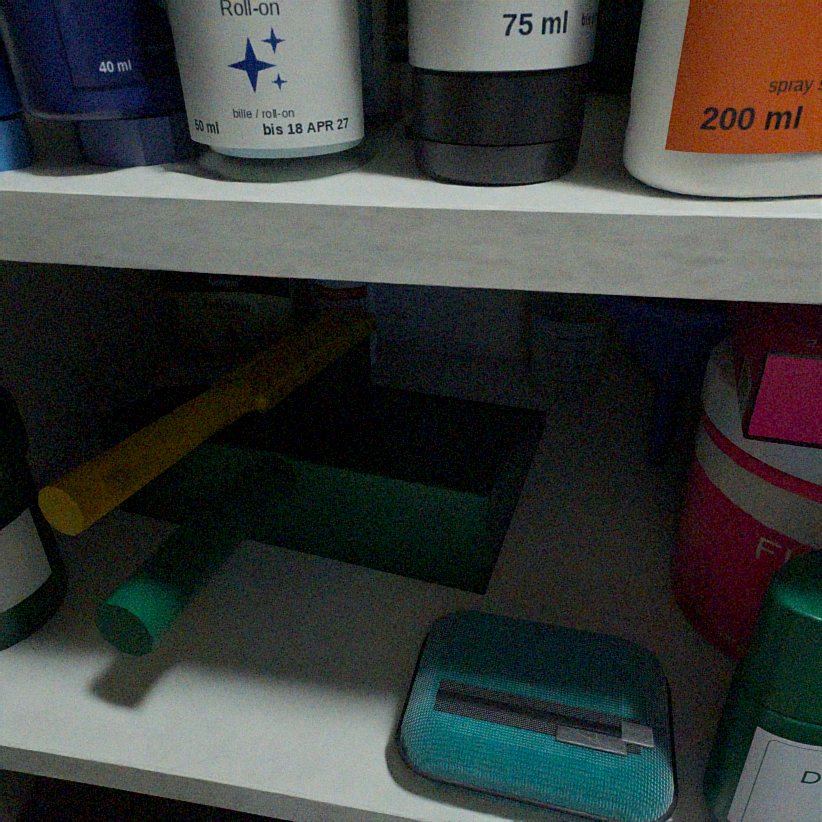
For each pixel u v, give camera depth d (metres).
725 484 0.295
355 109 0.167
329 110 0.162
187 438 0.346
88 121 0.168
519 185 0.162
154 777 0.289
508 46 0.145
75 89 0.162
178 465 0.388
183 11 0.154
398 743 0.274
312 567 0.381
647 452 0.467
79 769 0.297
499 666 0.285
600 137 0.206
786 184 0.142
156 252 0.168
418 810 0.270
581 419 0.503
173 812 0.433
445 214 0.150
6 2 0.154
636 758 0.251
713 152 0.140
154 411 0.435
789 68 0.131
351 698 0.311
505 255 0.151
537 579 0.370
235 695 0.314
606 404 0.520
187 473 0.389
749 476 0.282
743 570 0.299
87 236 0.169
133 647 0.272
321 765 0.286
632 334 0.386
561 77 0.152
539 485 0.439
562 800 0.252
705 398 0.308
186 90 0.165
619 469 0.451
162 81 0.177
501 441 0.473
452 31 0.147
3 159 0.180
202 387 0.479
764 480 0.277
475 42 0.146
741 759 0.232
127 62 0.167
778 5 0.127
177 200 0.160
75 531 0.297
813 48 0.129
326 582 0.371
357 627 0.345
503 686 0.277
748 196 0.145
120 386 0.531
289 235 0.159
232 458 0.372
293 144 0.162
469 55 0.147
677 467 0.452
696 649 0.331
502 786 0.256
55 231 0.170
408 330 0.594
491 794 0.257
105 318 0.507
